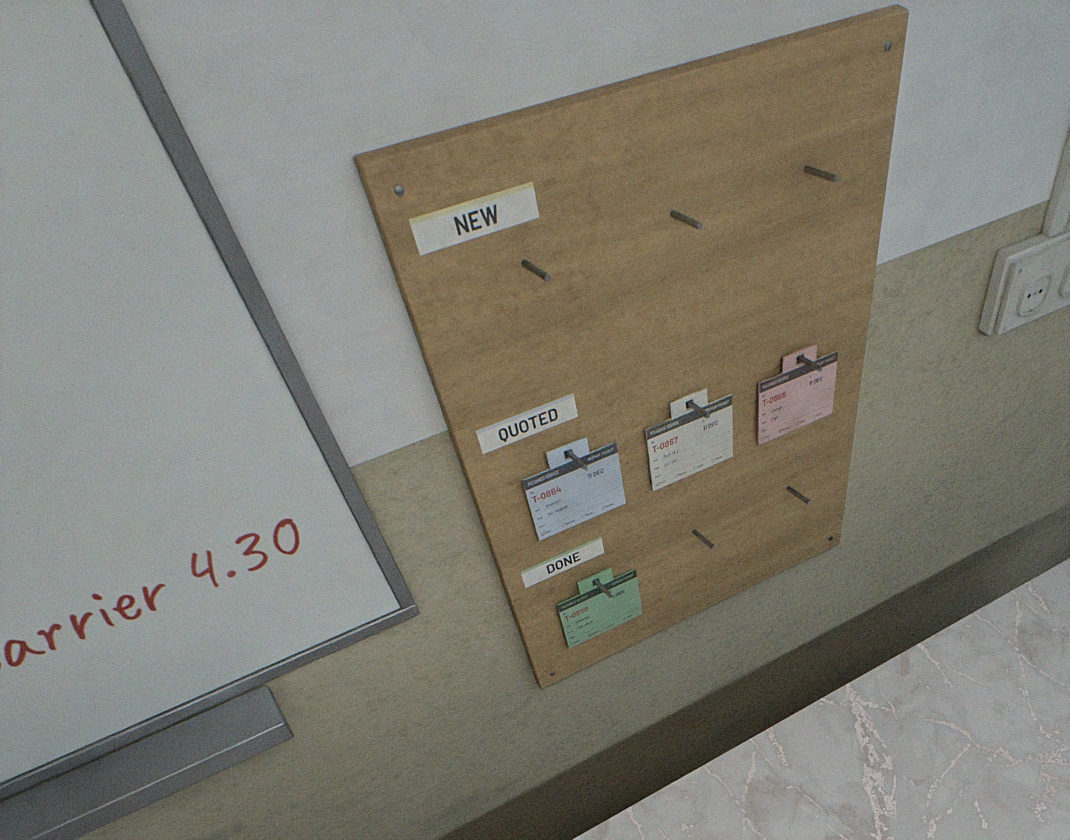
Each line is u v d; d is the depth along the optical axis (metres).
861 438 1.077
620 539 0.948
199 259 0.553
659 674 1.211
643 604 1.052
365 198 0.592
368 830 1.105
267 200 0.562
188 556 0.693
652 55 0.626
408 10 0.532
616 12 0.594
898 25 0.695
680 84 0.635
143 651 0.732
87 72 0.464
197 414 0.619
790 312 0.848
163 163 0.509
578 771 1.280
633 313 0.753
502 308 0.685
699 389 0.855
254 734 0.779
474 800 1.186
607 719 1.222
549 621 0.981
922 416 1.113
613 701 1.197
